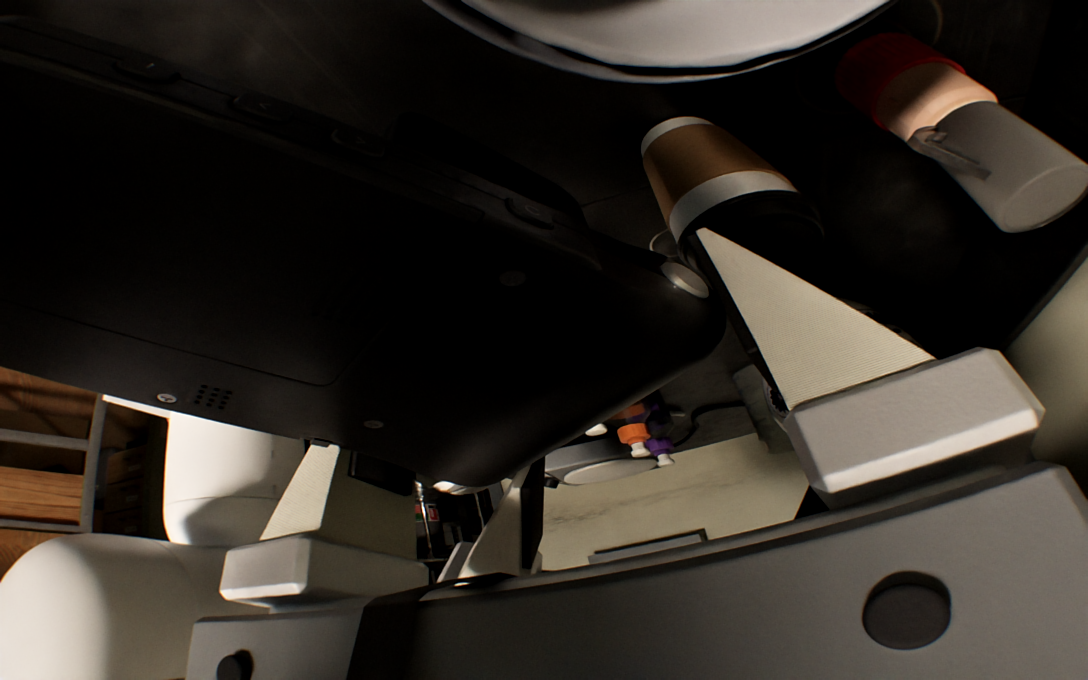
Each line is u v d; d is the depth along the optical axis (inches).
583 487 87.18
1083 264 13.17
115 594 6.13
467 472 3.80
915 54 8.43
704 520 78.71
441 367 2.96
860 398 2.03
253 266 2.22
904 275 19.46
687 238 3.60
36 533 28.89
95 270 2.08
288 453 11.77
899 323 23.92
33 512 30.51
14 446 90.54
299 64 8.16
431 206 2.09
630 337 2.77
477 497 96.34
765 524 75.59
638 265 2.84
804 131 11.74
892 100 8.82
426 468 3.77
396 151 2.18
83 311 2.27
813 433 2.04
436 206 2.10
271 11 7.04
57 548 6.33
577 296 2.59
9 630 5.14
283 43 7.68
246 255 2.16
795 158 12.62
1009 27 8.82
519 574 4.77
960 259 18.99
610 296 2.58
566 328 2.74
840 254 17.28
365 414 3.27
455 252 2.31
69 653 5.18
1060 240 12.85
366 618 2.17
